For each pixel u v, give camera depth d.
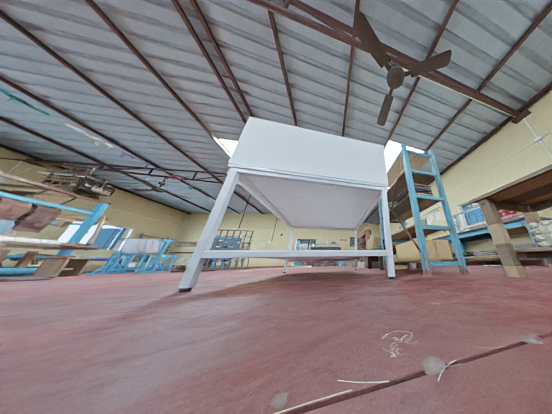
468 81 2.125
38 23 1.633
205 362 0.142
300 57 2.000
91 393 0.110
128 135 2.951
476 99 2.147
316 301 0.365
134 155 3.362
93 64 1.974
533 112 2.327
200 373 0.127
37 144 2.925
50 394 0.110
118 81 2.163
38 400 0.105
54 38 1.740
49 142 2.933
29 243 2.243
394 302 0.337
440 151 3.400
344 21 1.669
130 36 1.792
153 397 0.105
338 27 1.658
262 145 0.893
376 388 0.110
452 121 2.654
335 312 0.278
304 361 0.140
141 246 3.462
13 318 0.293
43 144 2.938
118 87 2.244
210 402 0.100
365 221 8.878
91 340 0.193
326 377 0.119
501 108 2.279
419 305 0.309
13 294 0.613
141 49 1.894
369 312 0.273
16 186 2.510
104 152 3.258
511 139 2.595
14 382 0.123
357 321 0.232
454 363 0.134
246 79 2.265
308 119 2.836
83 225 2.892
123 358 0.152
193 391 0.109
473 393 0.101
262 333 0.200
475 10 1.551
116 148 3.197
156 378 0.123
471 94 2.075
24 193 2.722
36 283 1.159
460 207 3.652
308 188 1.046
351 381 0.113
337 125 2.921
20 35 1.694
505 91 2.228
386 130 2.974
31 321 0.273
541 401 0.094
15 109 2.365
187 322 0.247
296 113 2.735
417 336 0.181
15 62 1.883
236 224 7.128
